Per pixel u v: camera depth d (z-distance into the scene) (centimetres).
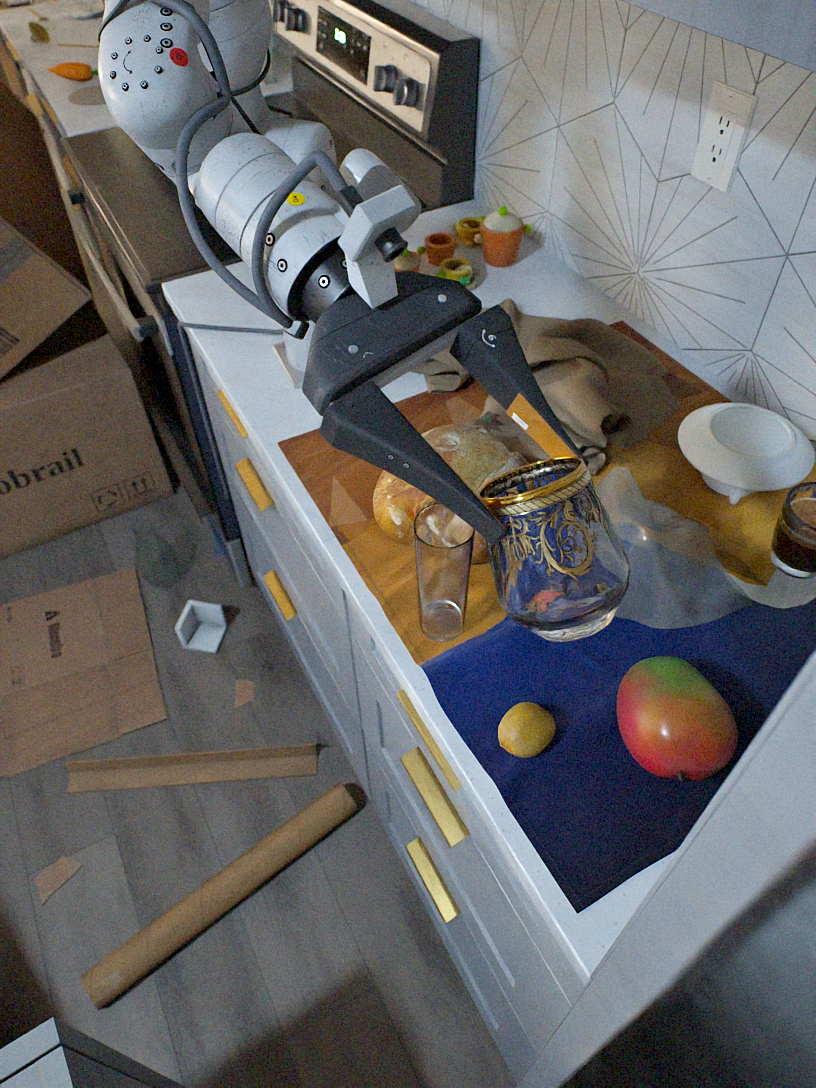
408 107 141.4
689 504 93.7
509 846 67.7
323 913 149.9
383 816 144.3
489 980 109.7
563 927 63.2
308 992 140.9
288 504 116.5
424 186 152.3
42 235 179.8
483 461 86.7
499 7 124.7
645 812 69.3
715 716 66.6
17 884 154.8
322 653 137.2
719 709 67.4
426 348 49.4
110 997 137.5
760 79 88.8
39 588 205.7
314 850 158.0
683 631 82.3
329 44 161.3
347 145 170.3
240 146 48.7
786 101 87.0
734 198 97.9
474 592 85.4
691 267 108.6
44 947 146.9
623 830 68.3
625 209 116.1
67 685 184.4
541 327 120.8
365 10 147.3
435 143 140.2
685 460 100.0
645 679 69.9
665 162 105.8
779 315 98.4
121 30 49.2
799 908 13.2
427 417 107.0
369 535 92.5
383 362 46.9
